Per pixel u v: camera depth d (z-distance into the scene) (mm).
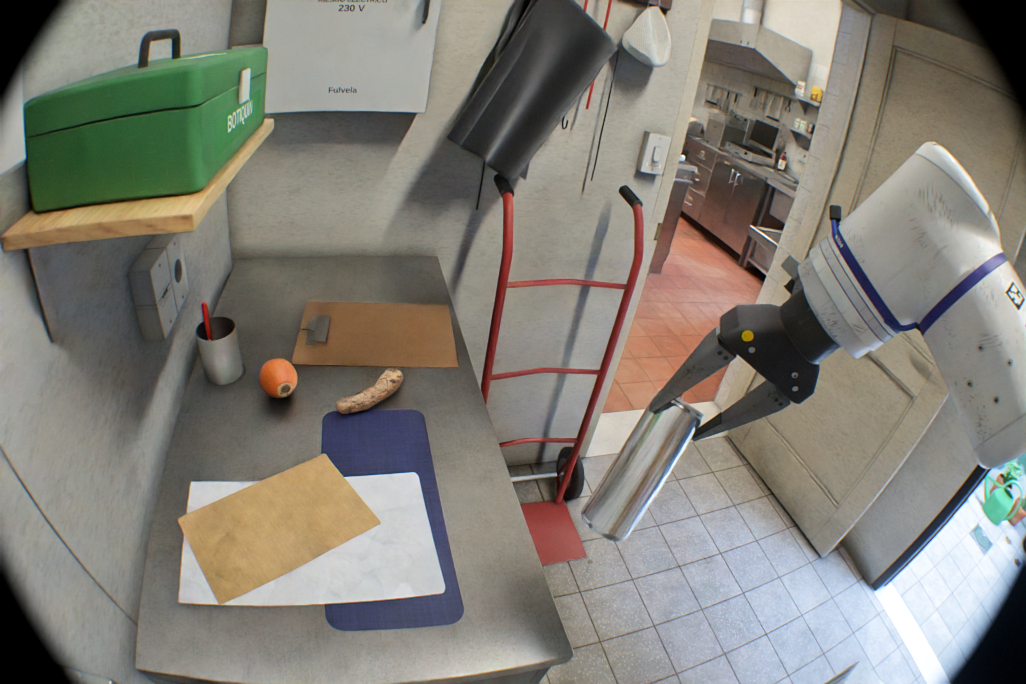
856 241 297
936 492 1295
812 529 1731
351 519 636
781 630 1387
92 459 424
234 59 372
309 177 1149
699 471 2062
